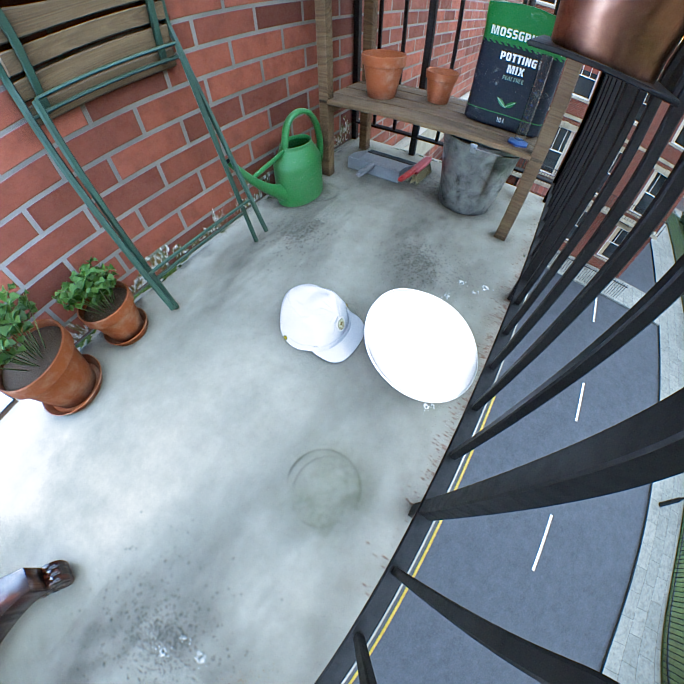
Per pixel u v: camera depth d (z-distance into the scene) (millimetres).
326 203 1115
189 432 650
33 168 509
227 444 636
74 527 533
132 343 780
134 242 799
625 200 282
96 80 510
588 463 145
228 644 439
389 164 1276
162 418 668
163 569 503
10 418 660
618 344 197
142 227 798
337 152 1352
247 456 622
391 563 441
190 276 916
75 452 620
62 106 471
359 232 1016
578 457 157
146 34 528
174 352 765
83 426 655
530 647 106
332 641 444
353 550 525
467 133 822
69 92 480
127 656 413
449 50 1839
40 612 434
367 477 597
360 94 1013
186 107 724
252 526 549
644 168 247
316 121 1001
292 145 1053
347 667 362
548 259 593
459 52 1996
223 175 941
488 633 142
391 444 632
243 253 968
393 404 681
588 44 185
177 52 576
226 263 944
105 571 493
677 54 202
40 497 561
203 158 850
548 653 94
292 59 908
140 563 506
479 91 807
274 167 1003
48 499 560
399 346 651
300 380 718
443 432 643
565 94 597
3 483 570
